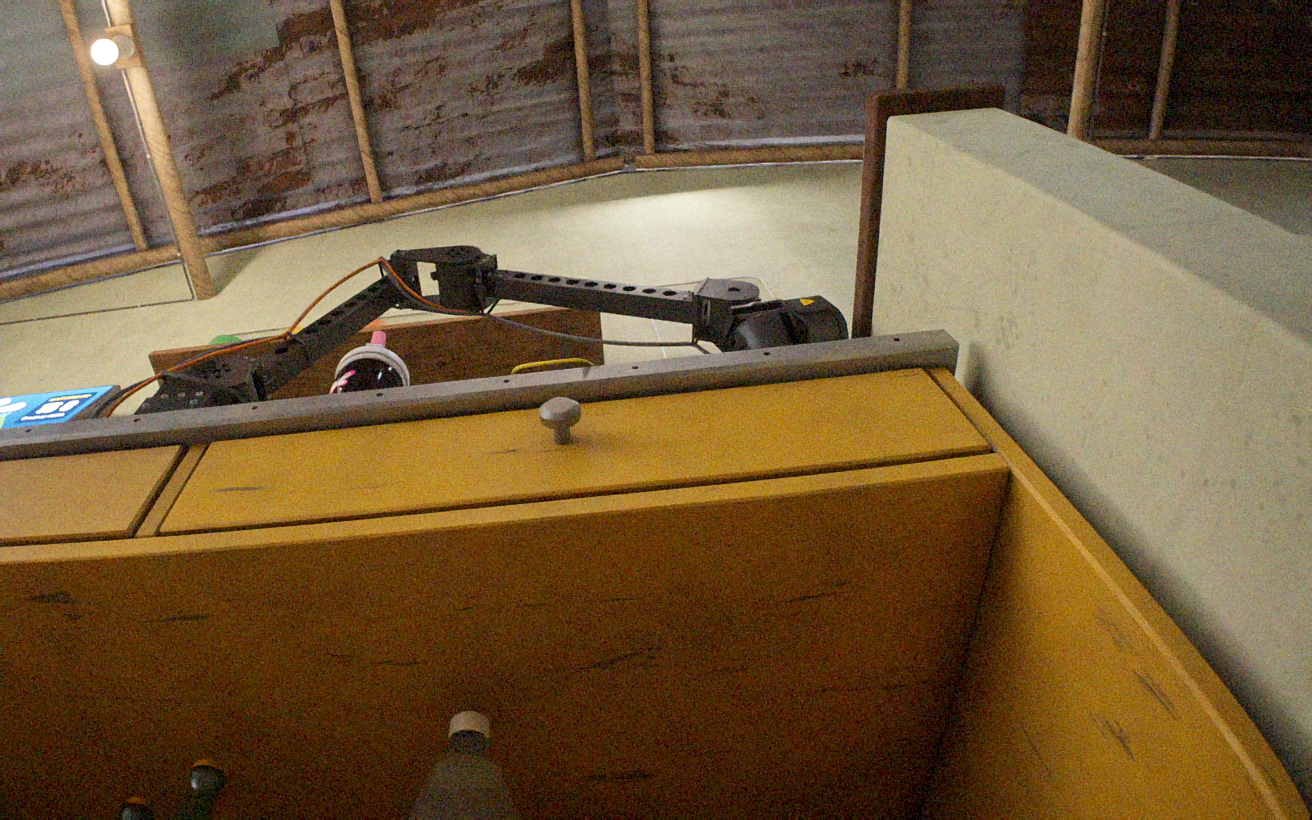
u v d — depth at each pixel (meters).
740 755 0.646
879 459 0.534
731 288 0.946
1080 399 0.504
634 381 0.641
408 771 0.652
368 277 2.398
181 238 2.301
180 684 0.603
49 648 0.586
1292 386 0.326
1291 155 2.417
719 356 0.654
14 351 2.220
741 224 2.425
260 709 0.616
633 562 0.544
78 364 2.078
